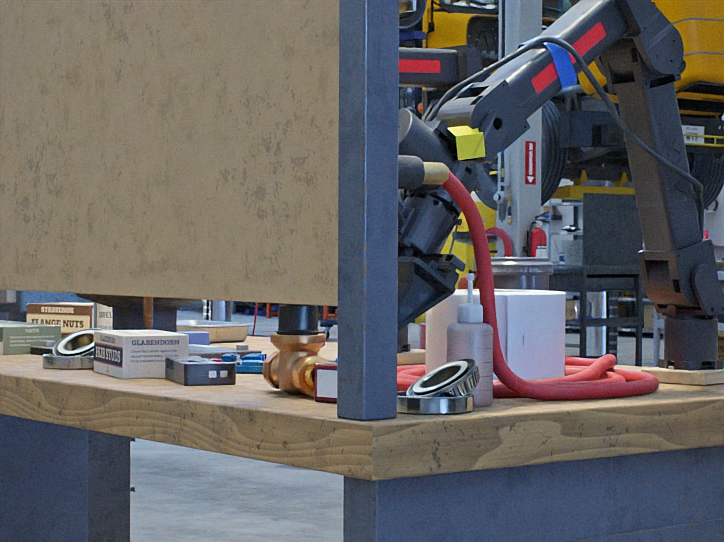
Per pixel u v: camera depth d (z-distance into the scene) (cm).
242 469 783.3
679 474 175.3
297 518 641.7
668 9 1329.9
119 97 185.0
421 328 1249.3
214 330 271.7
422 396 157.6
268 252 162.5
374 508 151.0
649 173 191.1
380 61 150.6
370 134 150.0
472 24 1484.9
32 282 201.2
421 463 151.4
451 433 153.5
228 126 168.0
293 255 159.3
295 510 661.4
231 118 167.6
